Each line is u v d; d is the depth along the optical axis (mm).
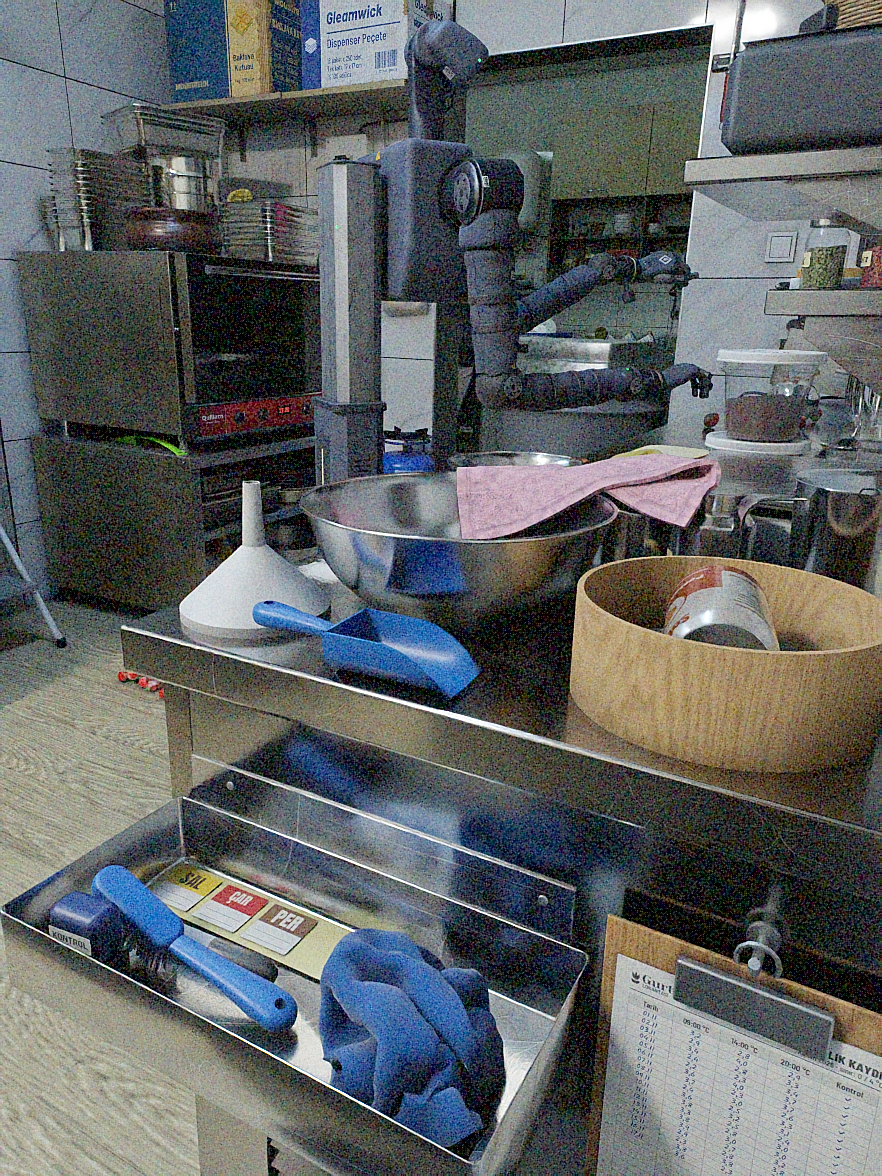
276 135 3423
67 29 2988
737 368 2808
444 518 795
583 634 528
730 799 451
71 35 3004
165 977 583
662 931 505
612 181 6102
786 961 471
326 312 1678
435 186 1545
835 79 403
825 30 423
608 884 514
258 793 644
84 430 3241
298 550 3364
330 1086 438
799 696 457
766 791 451
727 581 534
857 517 593
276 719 617
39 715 2378
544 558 589
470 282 1536
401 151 1530
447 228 1577
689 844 481
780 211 526
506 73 6355
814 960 463
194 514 2797
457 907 573
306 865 636
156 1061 511
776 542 747
